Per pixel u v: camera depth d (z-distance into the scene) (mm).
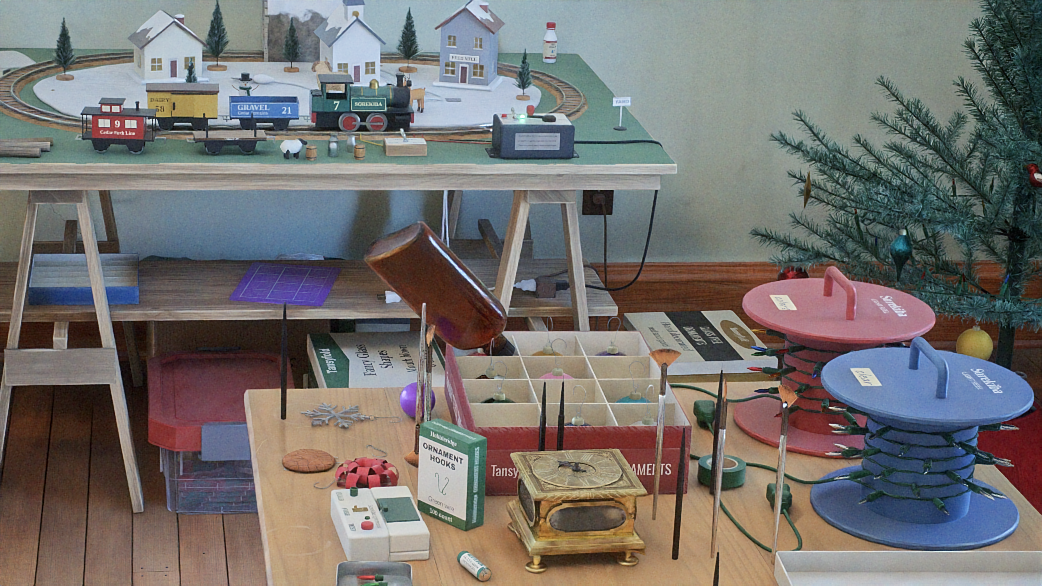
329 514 2378
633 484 2274
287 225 4903
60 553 3940
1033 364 5149
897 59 5014
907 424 2376
